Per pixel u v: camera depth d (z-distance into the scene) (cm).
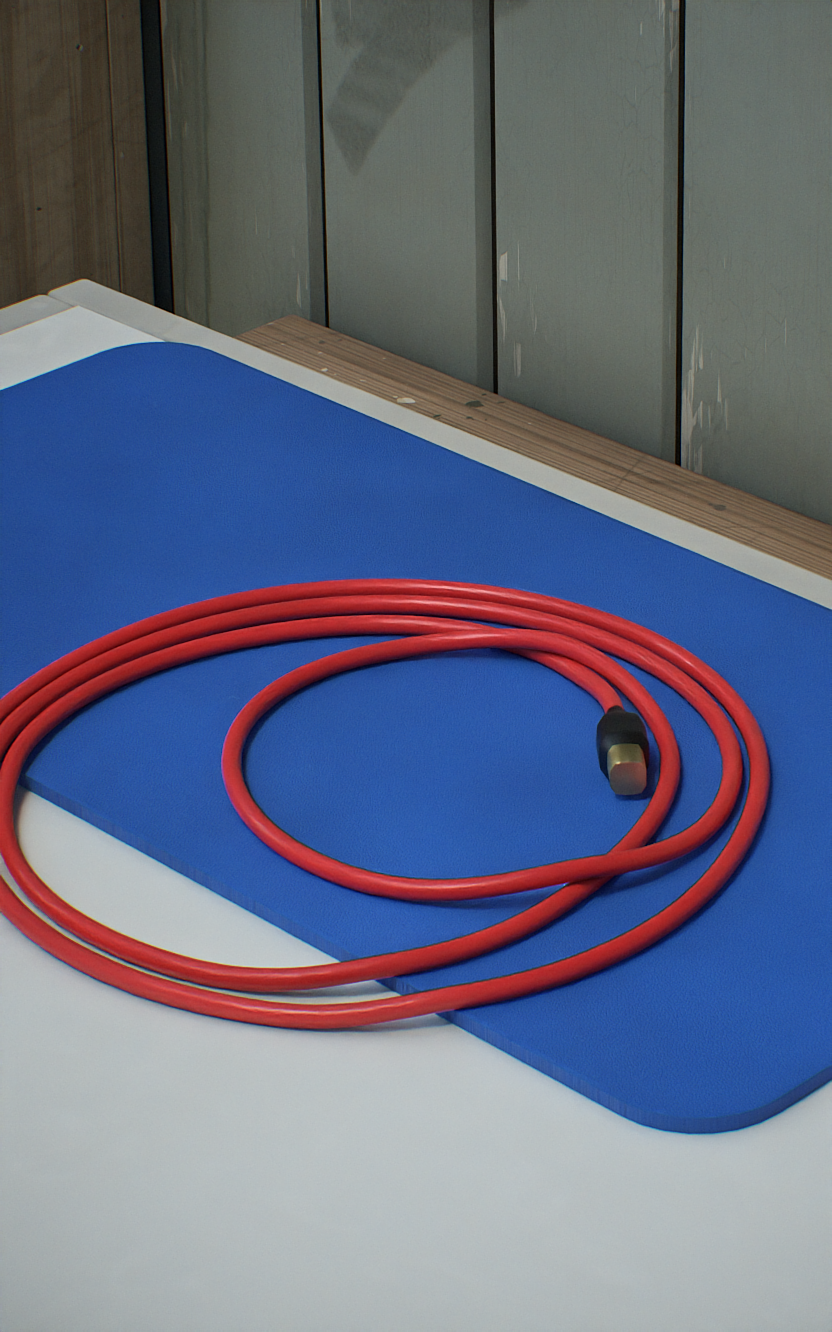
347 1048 98.8
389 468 128.4
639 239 144.0
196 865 106.0
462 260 150.9
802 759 110.9
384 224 153.5
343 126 153.5
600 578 121.1
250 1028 99.6
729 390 142.9
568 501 126.0
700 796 109.1
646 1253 91.1
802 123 136.5
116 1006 100.6
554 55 144.2
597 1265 90.7
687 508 141.6
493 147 148.5
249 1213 92.6
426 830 107.5
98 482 127.6
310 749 111.6
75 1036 99.4
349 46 151.8
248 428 131.3
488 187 149.2
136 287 162.5
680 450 146.3
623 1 140.9
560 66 144.1
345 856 106.3
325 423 131.6
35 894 104.6
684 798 109.0
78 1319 89.0
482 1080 97.5
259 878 105.4
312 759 111.1
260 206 158.5
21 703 113.6
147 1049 98.8
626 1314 89.0
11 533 124.3
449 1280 90.2
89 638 117.8
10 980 101.7
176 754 111.5
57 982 101.6
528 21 144.6
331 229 155.8
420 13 148.4
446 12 147.4
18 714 112.3
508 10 145.1
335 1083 97.4
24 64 154.7
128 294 162.3
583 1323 88.8
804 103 136.2
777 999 99.8
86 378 135.1
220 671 115.9
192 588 120.7
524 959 101.6
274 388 134.2
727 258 141.0
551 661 115.4
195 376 135.1
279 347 154.9
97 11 156.7
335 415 132.2
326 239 157.0
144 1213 92.6
